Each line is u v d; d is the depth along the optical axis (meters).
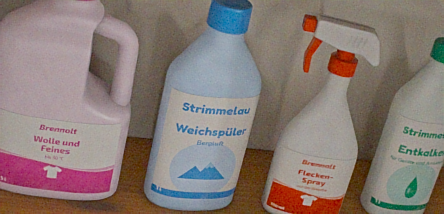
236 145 1.106
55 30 1.004
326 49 1.254
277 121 1.297
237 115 1.083
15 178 1.076
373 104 1.310
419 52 1.281
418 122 1.142
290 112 1.293
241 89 1.067
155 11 1.185
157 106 1.253
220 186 1.128
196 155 1.094
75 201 1.102
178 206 1.125
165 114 1.078
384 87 1.299
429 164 1.177
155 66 1.223
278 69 1.256
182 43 1.213
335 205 1.160
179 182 1.108
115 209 1.106
